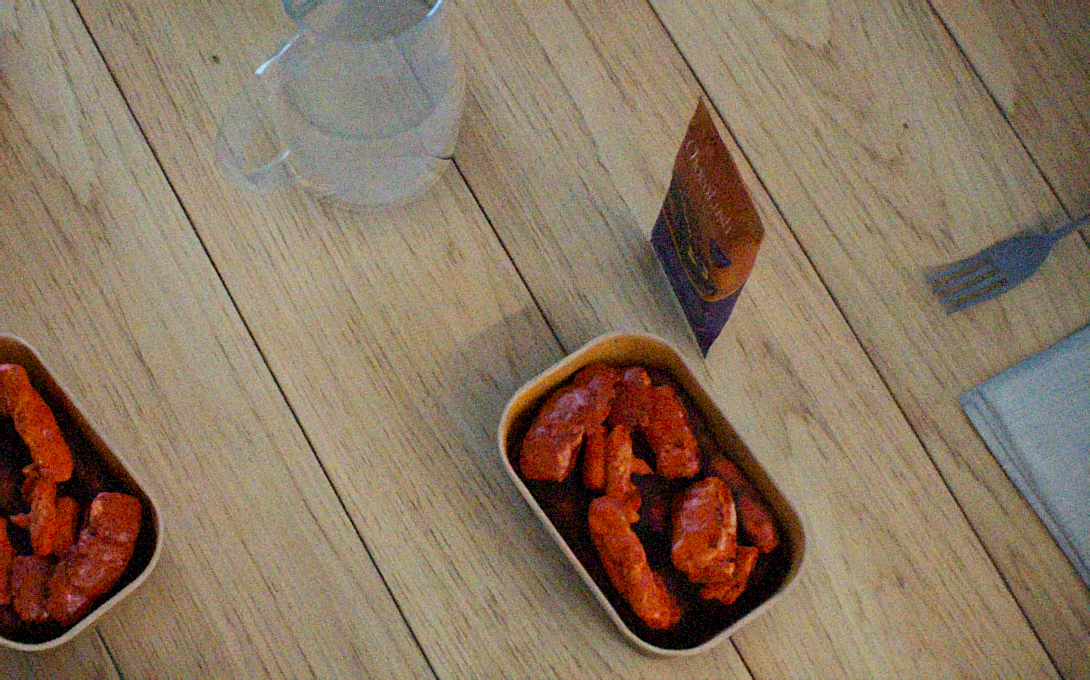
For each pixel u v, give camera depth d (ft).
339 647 4.311
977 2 4.711
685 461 4.249
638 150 4.614
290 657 4.306
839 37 4.688
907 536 4.365
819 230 4.558
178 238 4.565
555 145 4.619
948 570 4.343
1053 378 4.440
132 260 4.552
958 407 4.443
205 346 4.496
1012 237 4.550
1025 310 4.503
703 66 4.670
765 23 4.699
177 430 4.444
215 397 4.464
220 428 4.444
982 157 4.604
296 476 4.414
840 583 4.338
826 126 4.627
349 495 4.401
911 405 4.445
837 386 4.458
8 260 4.555
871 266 4.534
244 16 4.714
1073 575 4.337
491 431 4.438
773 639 4.307
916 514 4.378
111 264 4.550
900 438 4.425
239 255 4.553
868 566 4.348
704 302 4.234
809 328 4.496
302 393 4.465
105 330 4.508
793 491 4.395
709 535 4.191
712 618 4.257
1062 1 4.711
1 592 4.192
